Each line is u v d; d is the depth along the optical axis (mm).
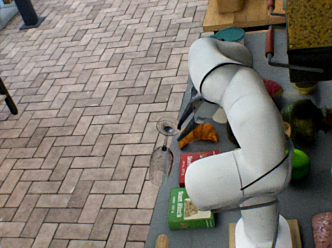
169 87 3280
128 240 2295
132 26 4205
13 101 3634
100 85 3519
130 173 2673
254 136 681
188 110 1035
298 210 1180
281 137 690
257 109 681
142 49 3816
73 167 2832
